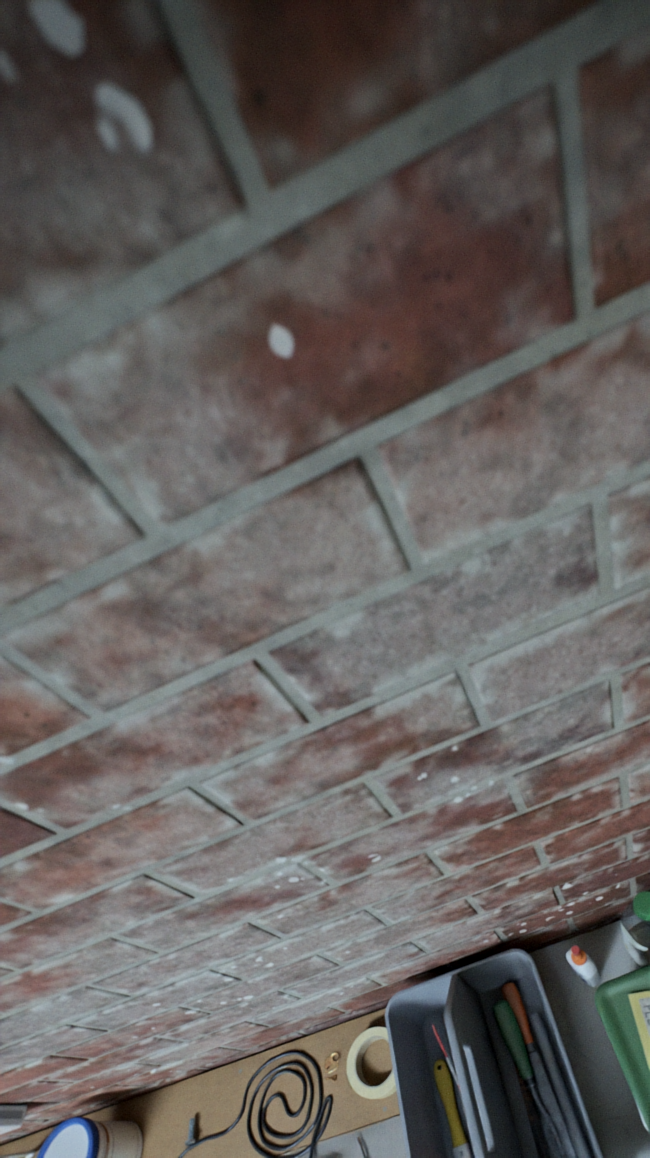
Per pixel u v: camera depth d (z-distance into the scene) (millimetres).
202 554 258
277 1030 915
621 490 287
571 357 231
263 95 159
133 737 336
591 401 247
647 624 369
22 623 266
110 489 230
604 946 871
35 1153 1020
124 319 190
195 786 390
